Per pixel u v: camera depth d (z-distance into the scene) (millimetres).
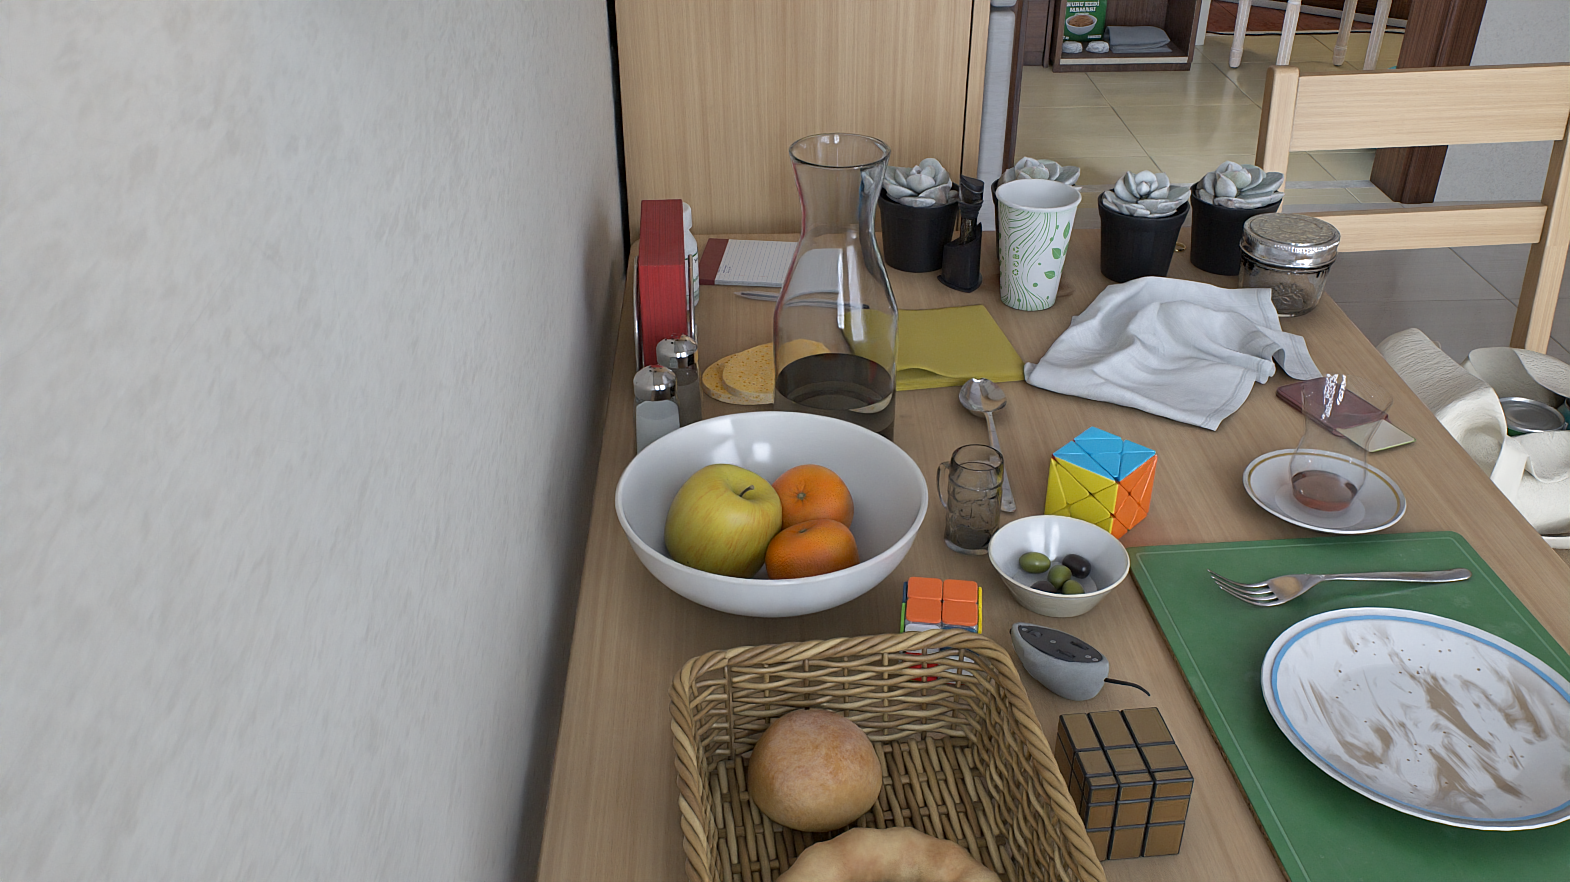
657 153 1549
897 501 958
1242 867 750
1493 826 745
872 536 956
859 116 1536
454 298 658
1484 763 802
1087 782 726
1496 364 1616
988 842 754
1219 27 5091
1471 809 763
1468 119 1631
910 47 1498
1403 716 836
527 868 844
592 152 1300
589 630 921
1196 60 4729
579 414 1154
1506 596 945
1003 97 2696
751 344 1279
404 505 554
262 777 388
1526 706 838
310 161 442
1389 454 1113
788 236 1498
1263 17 5210
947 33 1492
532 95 925
